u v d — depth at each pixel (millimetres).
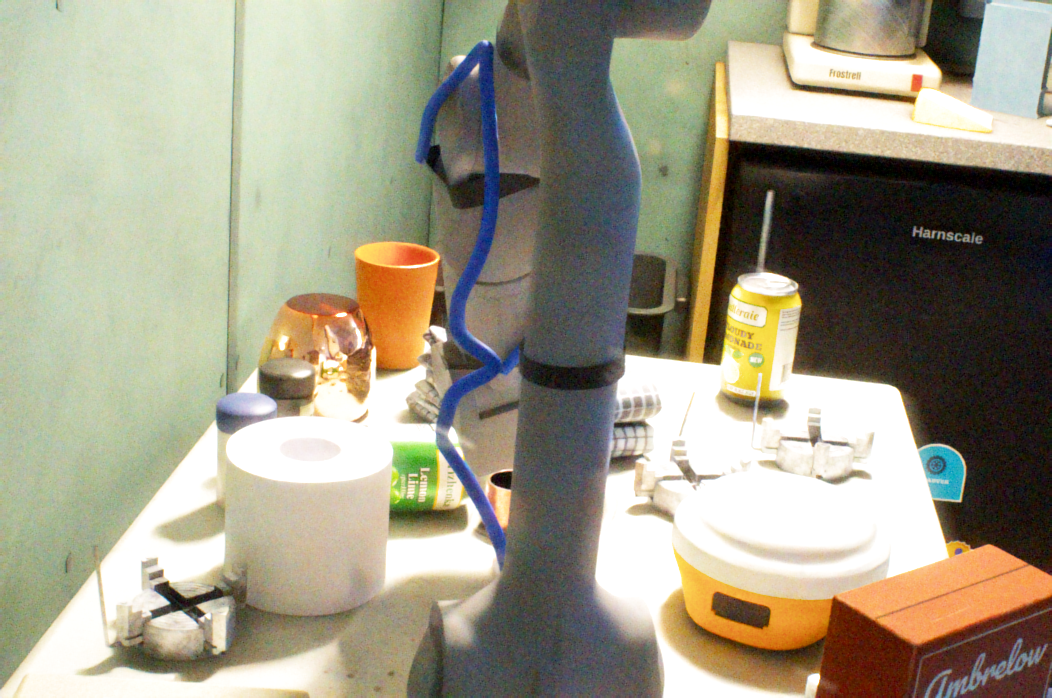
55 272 1043
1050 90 2287
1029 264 1979
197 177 1335
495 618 755
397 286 1430
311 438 1069
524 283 948
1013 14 2052
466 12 2544
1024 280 1986
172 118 1249
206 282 1399
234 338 1510
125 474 1236
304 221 1752
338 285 1979
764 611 1016
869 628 741
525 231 900
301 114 1678
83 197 1077
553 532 735
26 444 1026
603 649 761
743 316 1425
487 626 755
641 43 2530
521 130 844
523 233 901
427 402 1351
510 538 752
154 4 1173
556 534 735
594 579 763
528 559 744
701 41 2519
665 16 646
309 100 1707
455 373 1007
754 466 1325
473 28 2552
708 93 2545
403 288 1432
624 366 722
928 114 1956
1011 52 2066
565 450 720
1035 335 2008
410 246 1492
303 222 1747
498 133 844
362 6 1923
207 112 1341
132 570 1068
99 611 1013
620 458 1318
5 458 994
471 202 878
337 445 1061
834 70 2088
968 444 2067
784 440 1326
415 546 1138
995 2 2083
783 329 1423
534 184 881
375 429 1164
